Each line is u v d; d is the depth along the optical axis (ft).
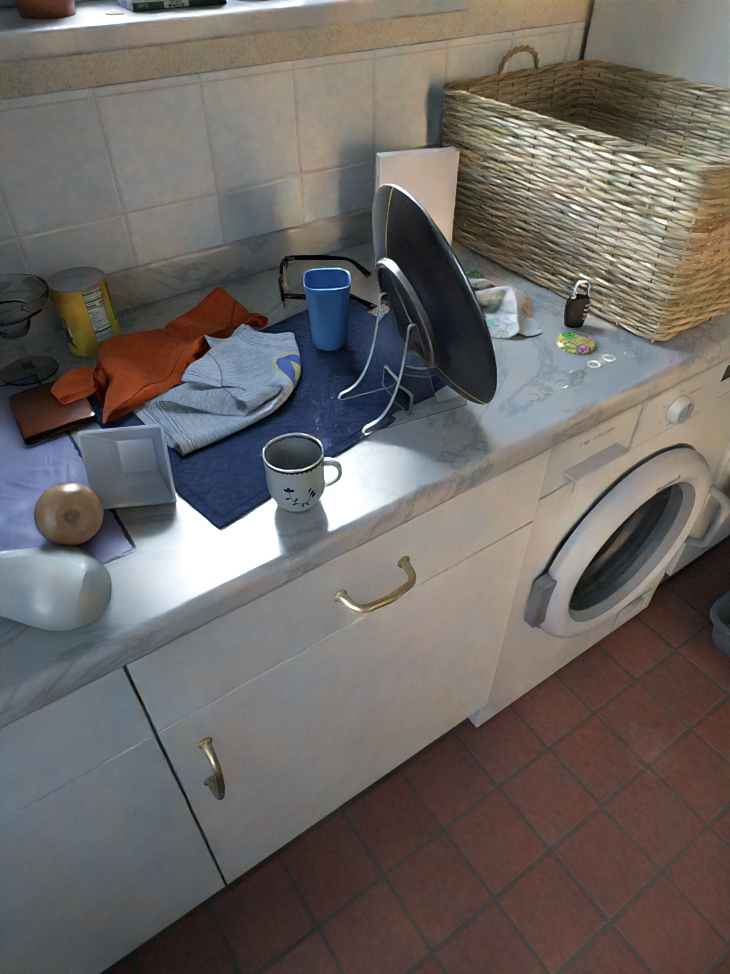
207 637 2.285
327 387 2.867
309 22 3.097
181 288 3.509
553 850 4.266
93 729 2.216
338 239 3.898
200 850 3.225
